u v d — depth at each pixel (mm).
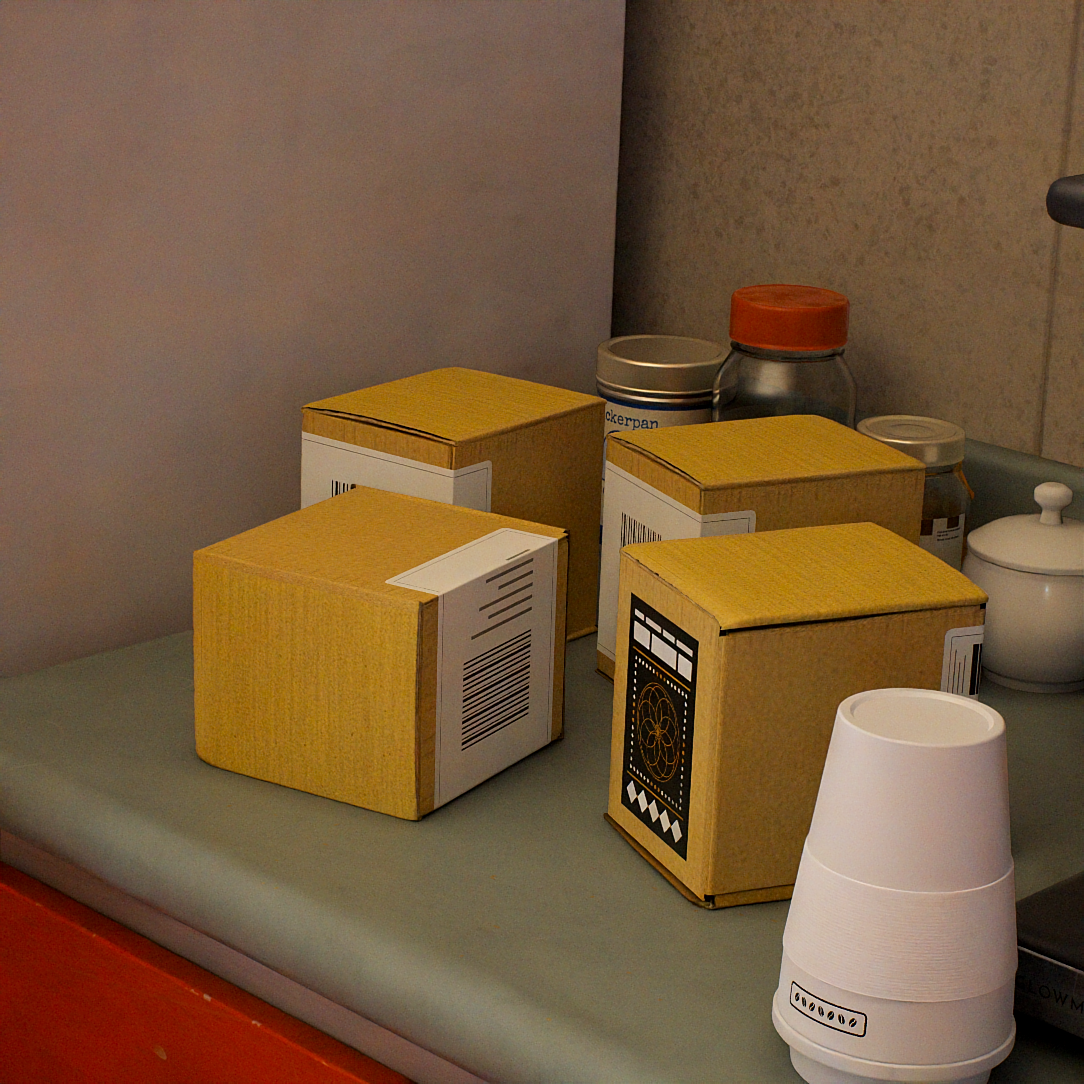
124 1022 1309
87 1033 1333
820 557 1228
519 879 1209
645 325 1777
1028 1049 1076
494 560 1291
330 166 1531
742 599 1171
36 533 1447
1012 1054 1071
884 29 1602
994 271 1578
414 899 1185
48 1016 1355
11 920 1362
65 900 1349
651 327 1773
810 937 1024
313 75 1507
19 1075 1384
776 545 1244
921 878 1000
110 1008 1315
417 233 1589
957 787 997
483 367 1652
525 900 1189
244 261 1503
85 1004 1329
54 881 1364
